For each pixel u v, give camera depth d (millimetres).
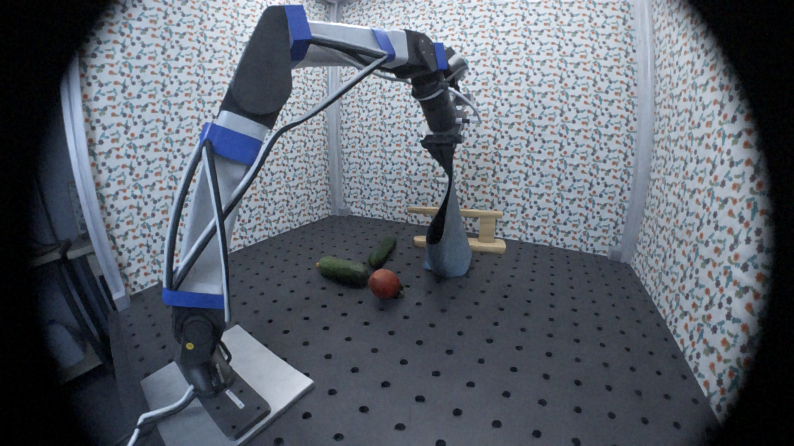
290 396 275
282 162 878
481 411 267
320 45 222
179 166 547
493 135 768
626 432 187
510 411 261
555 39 557
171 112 484
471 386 320
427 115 433
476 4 624
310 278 604
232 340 360
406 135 918
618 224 637
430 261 519
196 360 215
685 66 281
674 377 231
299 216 1000
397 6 747
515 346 374
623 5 405
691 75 269
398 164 971
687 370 233
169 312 419
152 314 401
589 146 623
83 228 754
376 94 920
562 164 685
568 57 559
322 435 237
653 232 477
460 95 377
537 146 709
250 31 602
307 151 971
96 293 668
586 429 209
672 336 309
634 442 172
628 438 179
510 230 836
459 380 321
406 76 383
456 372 335
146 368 268
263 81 201
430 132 466
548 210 751
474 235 882
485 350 374
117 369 249
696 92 264
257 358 331
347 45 242
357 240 848
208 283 225
